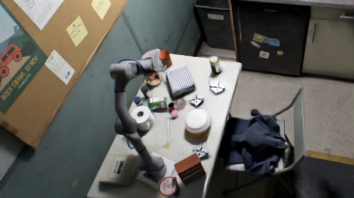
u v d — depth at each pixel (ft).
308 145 7.838
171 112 5.986
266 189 7.295
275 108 8.578
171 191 4.727
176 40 8.264
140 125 5.631
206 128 5.495
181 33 8.533
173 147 5.539
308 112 8.399
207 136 5.601
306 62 8.477
